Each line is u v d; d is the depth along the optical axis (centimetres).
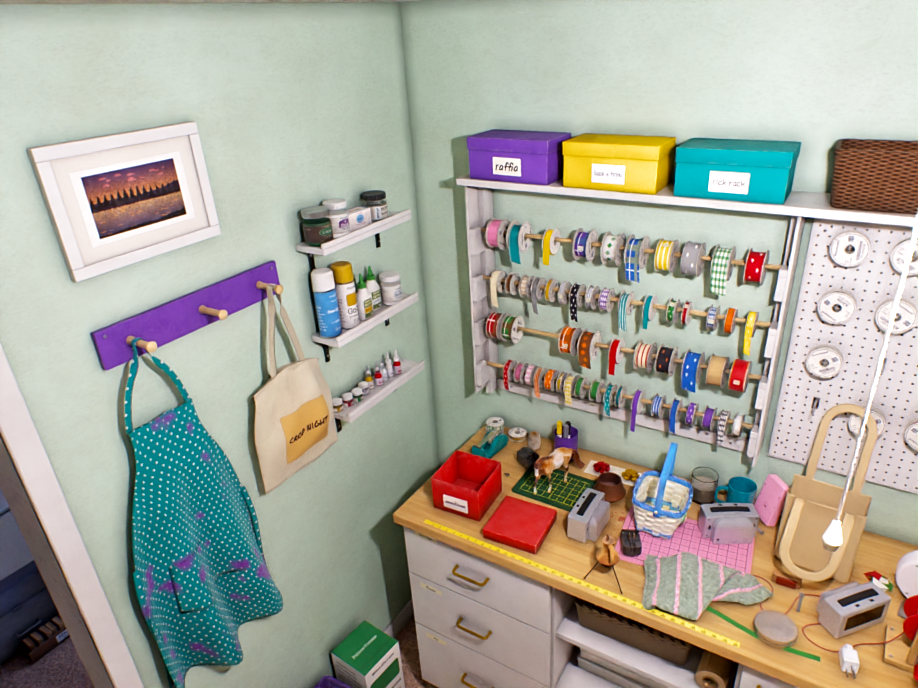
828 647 155.6
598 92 178.0
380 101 199.6
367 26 188.4
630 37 168.1
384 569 255.9
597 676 210.1
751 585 172.0
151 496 153.7
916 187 136.7
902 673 148.7
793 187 162.7
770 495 191.6
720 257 168.9
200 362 162.3
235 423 176.0
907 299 155.3
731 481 198.8
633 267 181.9
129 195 137.0
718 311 178.8
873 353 167.4
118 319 141.8
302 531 208.9
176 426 155.7
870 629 159.5
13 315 123.8
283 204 175.0
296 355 190.6
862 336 167.1
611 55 172.3
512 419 243.8
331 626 233.0
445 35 194.5
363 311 200.7
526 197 202.6
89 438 141.6
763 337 182.1
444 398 258.1
